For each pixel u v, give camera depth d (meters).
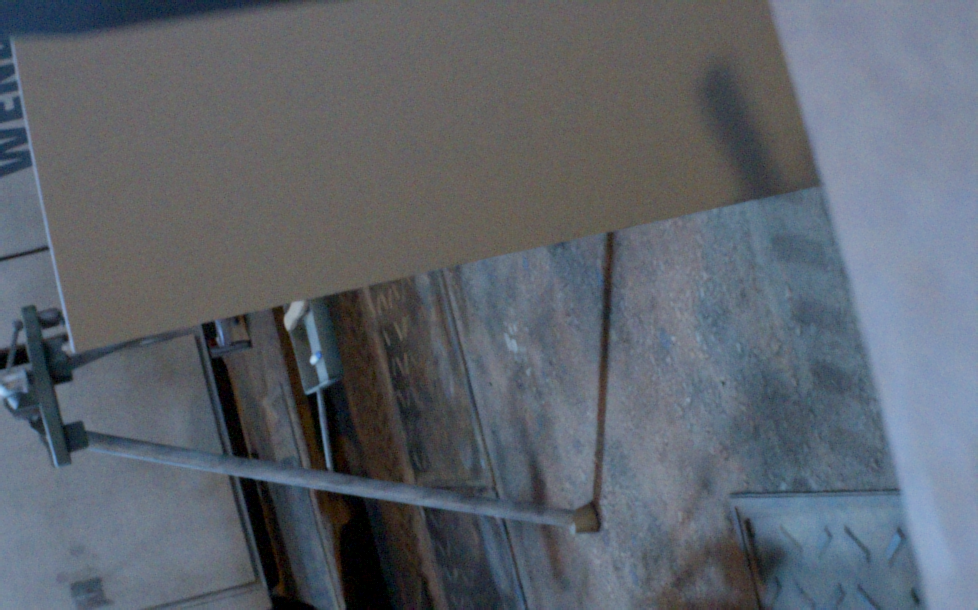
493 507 2.723
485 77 1.064
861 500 1.771
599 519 2.761
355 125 1.040
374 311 4.208
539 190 1.097
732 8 1.116
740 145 1.143
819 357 1.812
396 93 1.045
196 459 2.591
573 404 2.752
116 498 4.122
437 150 1.064
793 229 1.801
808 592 1.971
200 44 0.991
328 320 2.548
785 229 1.821
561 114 1.089
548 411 2.907
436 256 1.082
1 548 4.016
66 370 2.482
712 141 1.135
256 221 1.032
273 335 6.342
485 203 1.085
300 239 1.045
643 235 2.257
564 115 1.090
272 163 1.026
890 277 0.179
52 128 0.969
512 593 3.476
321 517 6.241
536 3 1.064
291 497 7.015
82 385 4.134
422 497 2.691
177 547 4.152
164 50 0.983
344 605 6.225
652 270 2.254
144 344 4.193
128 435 4.153
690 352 2.188
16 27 0.069
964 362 0.167
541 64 1.075
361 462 5.006
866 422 1.734
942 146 0.161
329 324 2.548
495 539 3.509
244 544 4.204
